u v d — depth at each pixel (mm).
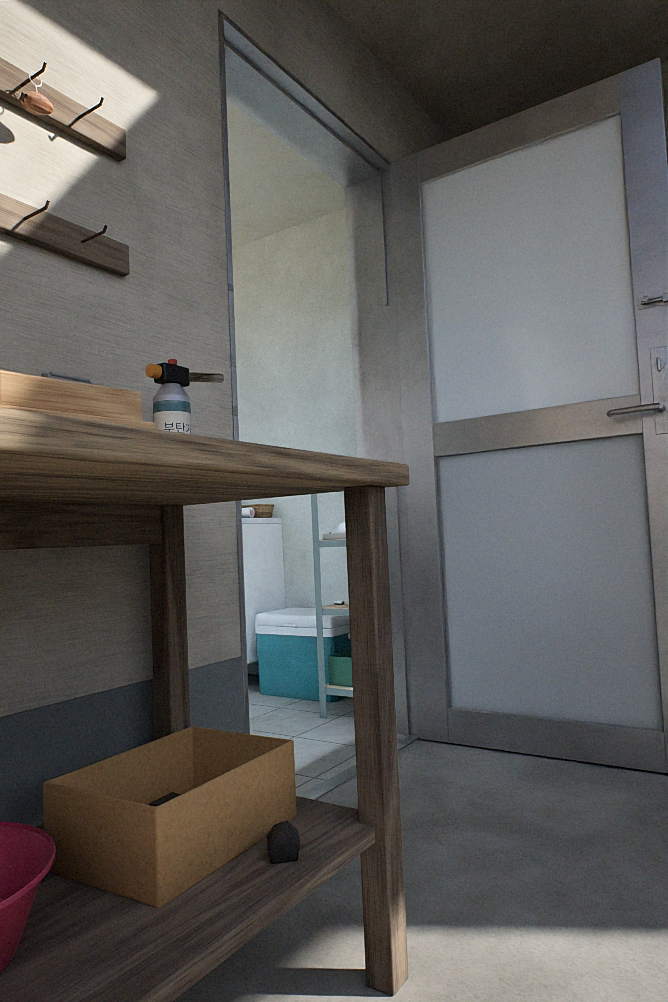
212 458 721
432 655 2227
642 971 1040
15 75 1175
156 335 1432
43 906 841
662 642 1848
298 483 961
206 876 897
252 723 2560
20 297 1179
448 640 2215
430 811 1675
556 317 2043
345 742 2270
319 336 3325
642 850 1426
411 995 1009
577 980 1026
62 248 1230
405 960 1041
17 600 1137
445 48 2331
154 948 743
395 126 2446
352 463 954
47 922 805
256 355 3547
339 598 3228
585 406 1975
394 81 2464
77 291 1276
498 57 2387
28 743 1131
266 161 2833
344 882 1349
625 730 1896
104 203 1343
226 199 1643
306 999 1011
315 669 2867
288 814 1060
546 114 2056
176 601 1310
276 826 964
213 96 1635
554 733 2004
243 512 3264
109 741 1263
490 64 2421
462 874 1360
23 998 670
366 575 1048
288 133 2166
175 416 1235
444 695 2201
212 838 911
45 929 790
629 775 1856
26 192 1202
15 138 1191
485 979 1038
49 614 1184
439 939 1145
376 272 2432
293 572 3383
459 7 2152
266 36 1830
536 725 2034
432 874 1365
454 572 2209
